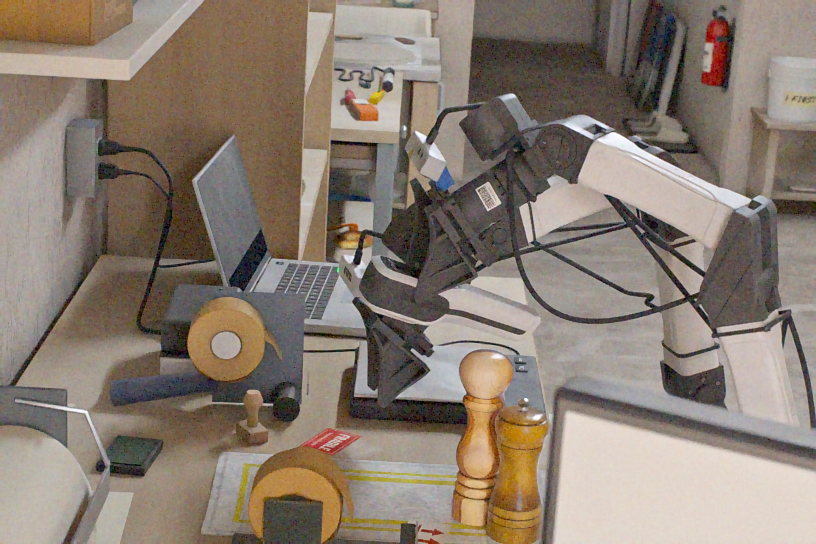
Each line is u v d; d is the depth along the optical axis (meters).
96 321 2.493
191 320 2.227
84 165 2.612
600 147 1.832
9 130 2.226
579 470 0.840
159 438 2.082
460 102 7.149
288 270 2.735
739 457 0.796
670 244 2.111
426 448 2.099
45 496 1.545
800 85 6.719
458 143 7.202
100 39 1.631
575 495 0.845
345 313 2.543
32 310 2.432
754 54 7.071
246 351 2.127
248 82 2.791
